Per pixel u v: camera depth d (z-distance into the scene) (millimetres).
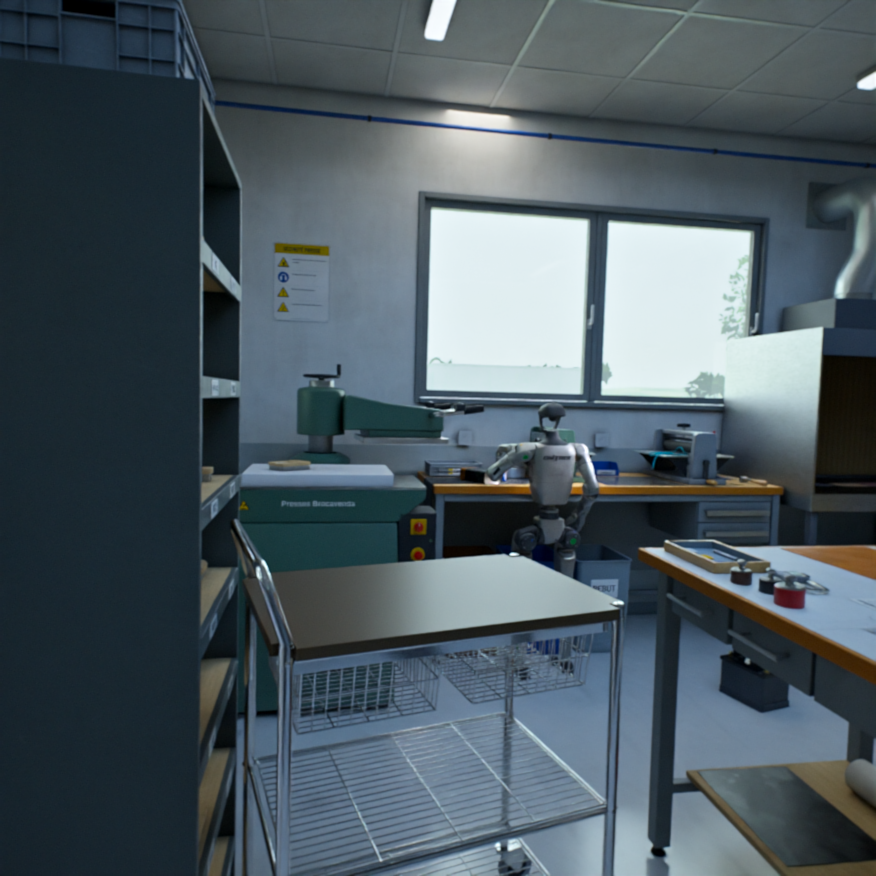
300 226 3683
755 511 3531
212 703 1480
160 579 1174
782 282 4202
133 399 1146
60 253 1112
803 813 1812
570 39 3085
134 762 1187
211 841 1387
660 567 1853
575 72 3389
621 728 2724
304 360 3735
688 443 3729
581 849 1988
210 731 1359
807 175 4181
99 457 1143
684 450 3752
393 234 3772
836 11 2825
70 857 1180
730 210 4110
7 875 1164
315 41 3163
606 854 1395
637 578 4170
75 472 1139
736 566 1711
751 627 1550
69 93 1099
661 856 1965
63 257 1113
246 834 1533
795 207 4182
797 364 3522
